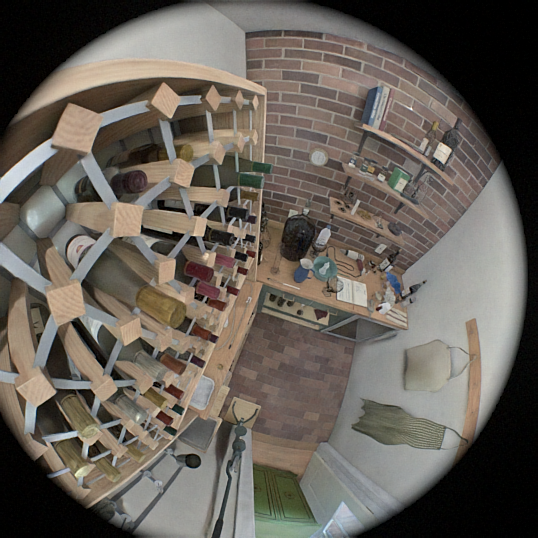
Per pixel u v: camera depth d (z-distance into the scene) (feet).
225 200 0.957
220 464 1.653
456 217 1.204
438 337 1.526
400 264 3.336
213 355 2.729
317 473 1.980
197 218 0.741
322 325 4.682
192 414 1.946
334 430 3.322
